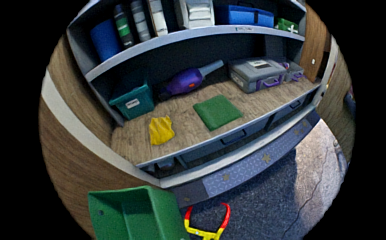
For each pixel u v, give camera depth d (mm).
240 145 726
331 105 537
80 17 122
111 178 188
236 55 846
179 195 615
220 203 903
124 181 231
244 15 411
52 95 96
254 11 393
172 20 520
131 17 409
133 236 121
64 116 139
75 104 298
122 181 223
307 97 750
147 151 469
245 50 830
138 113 591
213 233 681
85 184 107
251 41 775
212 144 622
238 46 787
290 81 662
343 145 396
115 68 593
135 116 597
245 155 680
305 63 630
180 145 471
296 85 629
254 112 528
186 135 498
